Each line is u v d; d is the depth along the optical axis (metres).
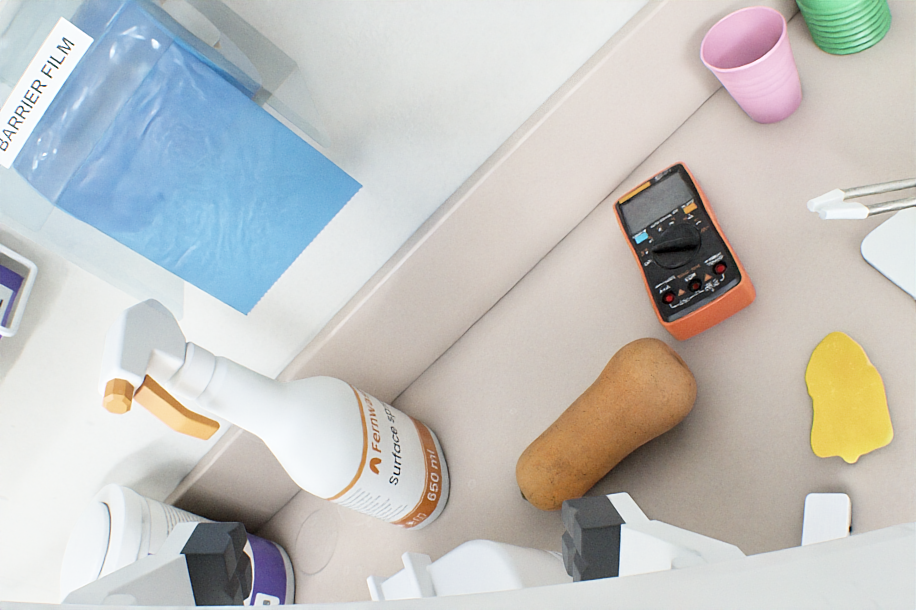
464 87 0.456
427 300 0.535
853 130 0.403
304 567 0.568
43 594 0.623
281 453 0.424
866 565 0.087
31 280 0.387
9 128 0.237
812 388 0.345
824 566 0.089
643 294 0.464
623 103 0.483
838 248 0.376
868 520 0.297
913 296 0.327
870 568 0.086
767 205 0.426
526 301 0.541
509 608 0.087
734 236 0.434
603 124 0.489
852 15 0.401
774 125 0.451
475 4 0.421
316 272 0.508
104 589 0.103
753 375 0.380
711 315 0.401
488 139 0.488
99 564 0.444
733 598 0.084
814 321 0.367
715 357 0.403
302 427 0.421
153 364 0.367
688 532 0.120
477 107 0.469
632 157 0.517
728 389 0.387
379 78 0.432
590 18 0.453
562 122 0.477
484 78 0.457
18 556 0.578
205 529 0.130
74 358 0.476
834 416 0.330
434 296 0.535
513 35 0.444
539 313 0.525
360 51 0.416
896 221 0.352
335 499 0.441
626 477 0.406
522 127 0.482
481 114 0.474
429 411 0.556
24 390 0.475
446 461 0.516
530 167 0.492
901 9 0.414
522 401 0.493
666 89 0.488
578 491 0.395
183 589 0.119
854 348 0.338
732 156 0.465
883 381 0.324
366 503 0.451
